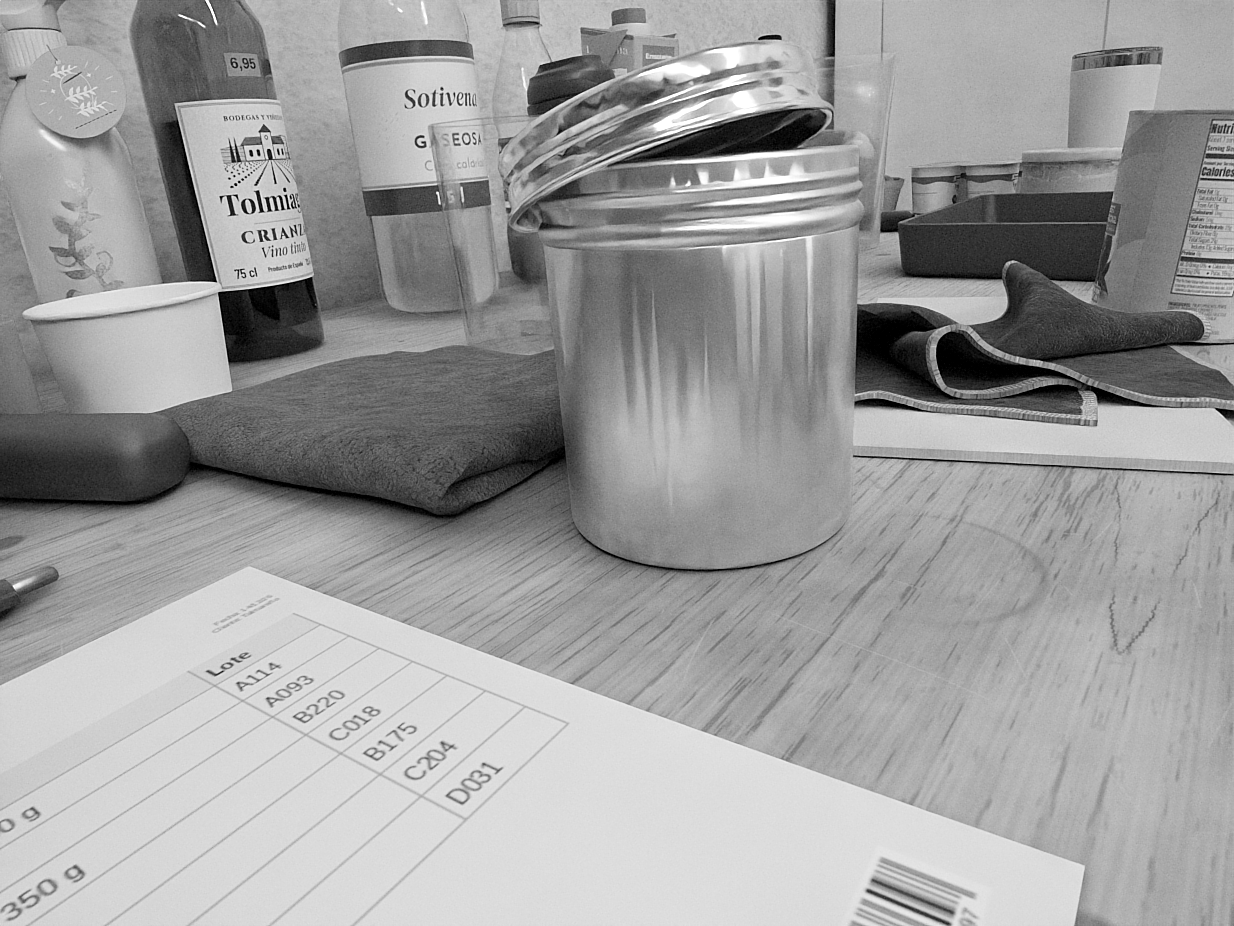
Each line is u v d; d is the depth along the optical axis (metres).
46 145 0.423
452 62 0.549
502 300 0.653
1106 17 1.088
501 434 0.261
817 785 0.135
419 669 0.175
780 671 0.167
